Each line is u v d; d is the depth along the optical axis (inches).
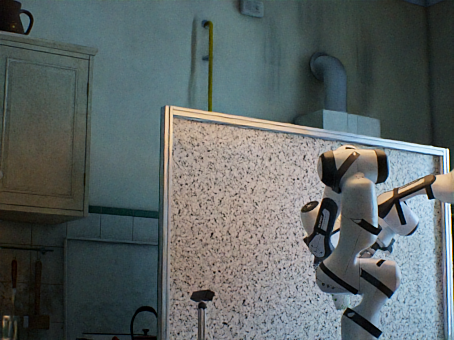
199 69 162.50
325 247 116.44
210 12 165.66
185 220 123.87
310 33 178.18
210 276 124.66
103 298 143.28
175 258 122.18
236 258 127.34
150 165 154.15
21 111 129.71
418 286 144.93
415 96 191.82
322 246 116.56
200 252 124.38
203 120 127.36
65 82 134.22
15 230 138.99
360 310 103.79
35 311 136.08
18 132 129.00
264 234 130.46
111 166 150.06
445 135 189.52
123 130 152.27
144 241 151.09
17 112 129.34
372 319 103.88
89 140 135.13
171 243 122.19
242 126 130.89
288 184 134.05
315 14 179.66
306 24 177.96
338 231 117.21
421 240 146.73
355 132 168.60
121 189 150.46
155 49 158.04
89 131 135.34
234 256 127.21
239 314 126.23
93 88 150.30
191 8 163.48
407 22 193.91
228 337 124.74
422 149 148.62
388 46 189.59
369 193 102.67
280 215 132.45
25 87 130.57
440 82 192.25
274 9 174.07
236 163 129.70
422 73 194.09
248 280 127.86
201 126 127.48
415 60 193.49
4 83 128.98
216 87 163.96
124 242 146.74
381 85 186.75
